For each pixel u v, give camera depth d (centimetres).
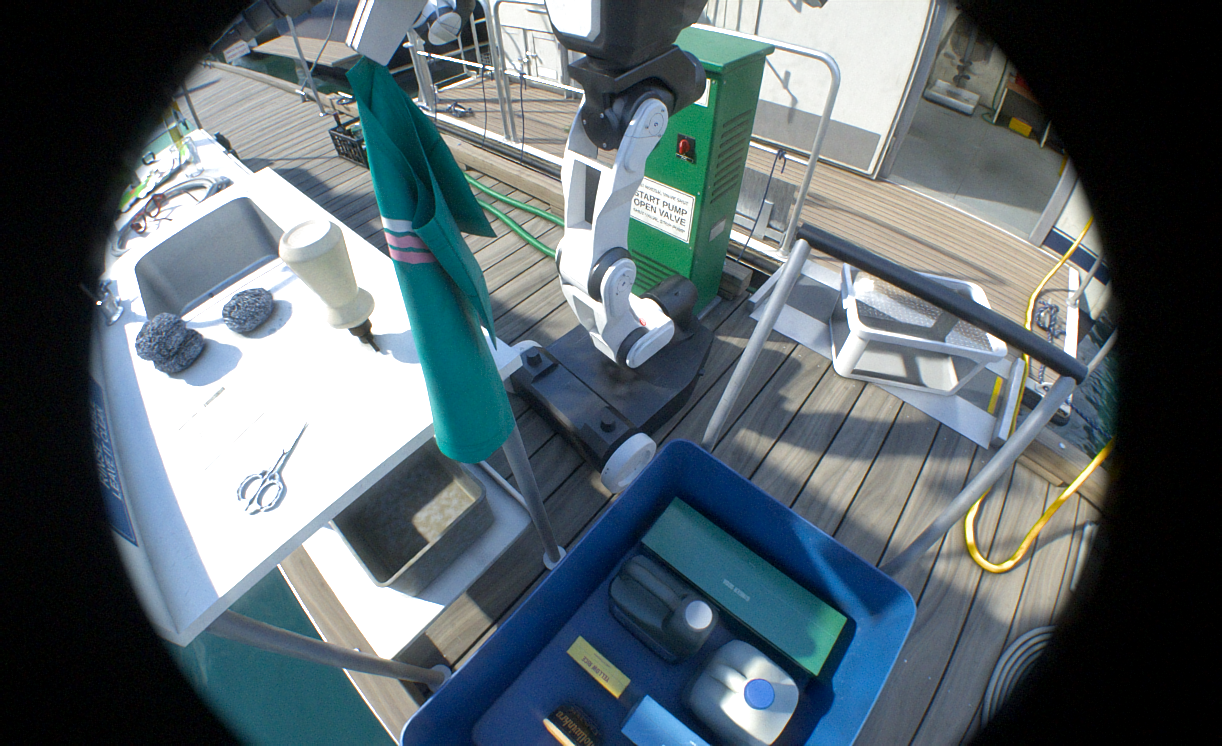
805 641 76.5
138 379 57.1
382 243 224.8
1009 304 188.8
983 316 52.7
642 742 56.5
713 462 83.2
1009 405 147.9
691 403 159.0
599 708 81.7
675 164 132.8
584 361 150.0
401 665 85.2
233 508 45.1
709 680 70.6
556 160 273.9
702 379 165.5
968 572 118.8
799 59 236.2
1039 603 110.0
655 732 57.2
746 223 218.3
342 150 284.2
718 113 114.4
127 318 66.1
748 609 80.5
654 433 151.7
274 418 52.5
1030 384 160.1
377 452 49.4
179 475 47.5
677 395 141.8
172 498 45.6
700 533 89.8
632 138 83.0
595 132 87.3
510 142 291.7
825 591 82.6
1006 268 205.4
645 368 147.6
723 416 83.6
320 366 57.6
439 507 106.3
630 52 69.3
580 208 101.7
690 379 144.3
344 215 244.1
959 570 119.5
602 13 63.6
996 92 336.4
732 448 147.5
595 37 68.0
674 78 83.3
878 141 239.0
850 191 247.9
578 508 136.0
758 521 84.5
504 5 314.1
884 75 214.6
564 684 84.4
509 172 241.0
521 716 80.9
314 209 83.0
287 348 59.8
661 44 73.4
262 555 42.0
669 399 139.6
